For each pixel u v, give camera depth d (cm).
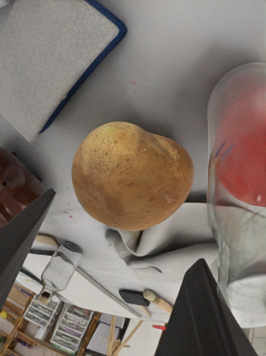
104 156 11.1
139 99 13.9
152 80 12.8
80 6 8.3
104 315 238.6
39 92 12.4
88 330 229.0
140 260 21.3
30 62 11.2
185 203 17.1
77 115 16.3
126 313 45.4
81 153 12.3
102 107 15.1
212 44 10.0
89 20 8.7
